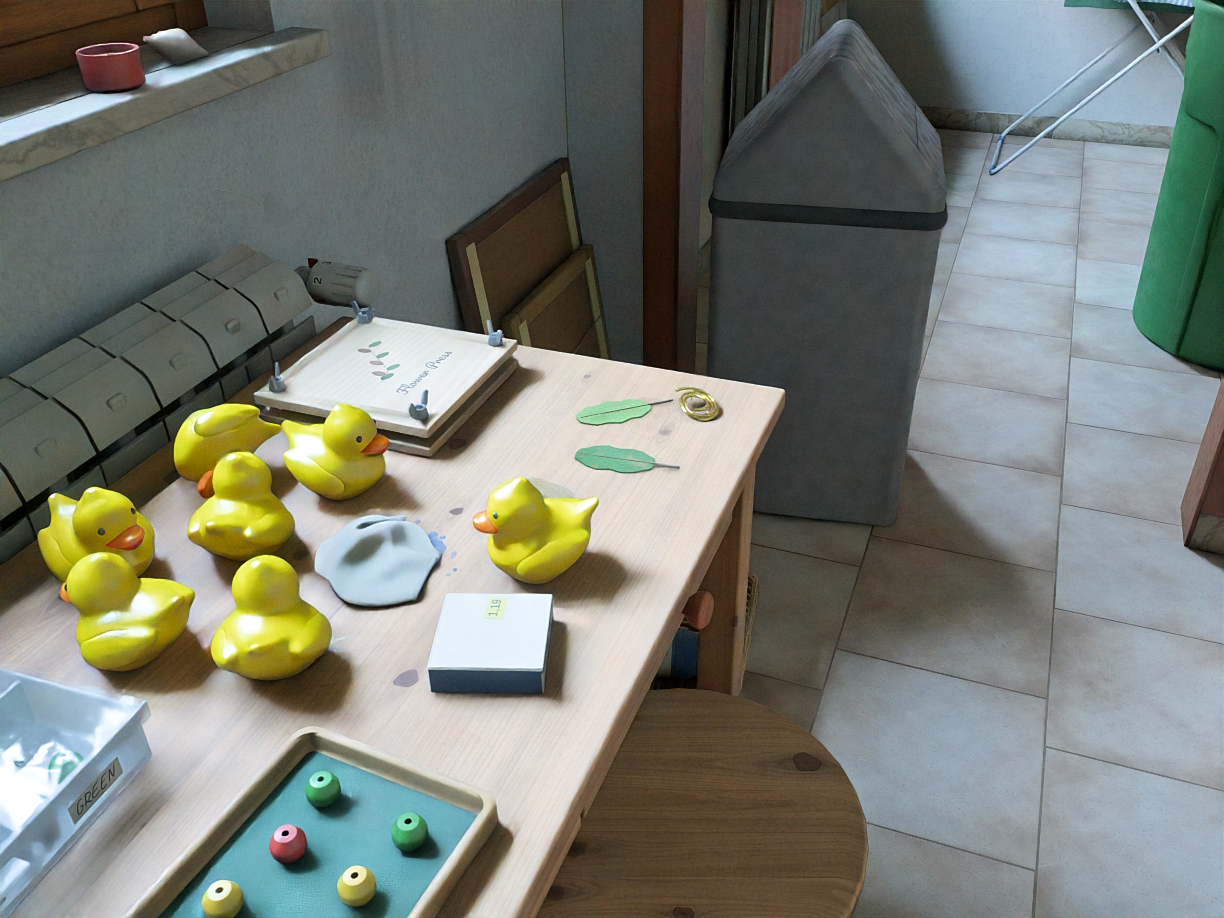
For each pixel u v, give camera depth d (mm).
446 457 945
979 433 2336
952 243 3251
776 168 1714
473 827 591
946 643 1784
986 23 4014
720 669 1179
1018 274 3050
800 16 3060
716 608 1135
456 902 575
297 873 583
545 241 1940
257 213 1243
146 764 658
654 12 1840
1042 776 1550
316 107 1309
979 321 2800
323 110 1323
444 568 814
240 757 661
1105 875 1411
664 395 1032
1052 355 2636
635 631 752
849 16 4172
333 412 862
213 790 640
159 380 985
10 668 730
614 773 991
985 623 1824
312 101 1300
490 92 1714
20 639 754
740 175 1732
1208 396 2458
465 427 987
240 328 1077
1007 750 1590
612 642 743
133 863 598
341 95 1351
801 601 1878
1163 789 1527
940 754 1586
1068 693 1685
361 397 971
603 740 670
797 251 1780
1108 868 1420
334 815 615
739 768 994
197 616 772
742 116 2970
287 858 579
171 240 1124
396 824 588
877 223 1721
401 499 892
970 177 3758
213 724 684
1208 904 1373
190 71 1057
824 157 1689
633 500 886
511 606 742
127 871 594
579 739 670
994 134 4185
